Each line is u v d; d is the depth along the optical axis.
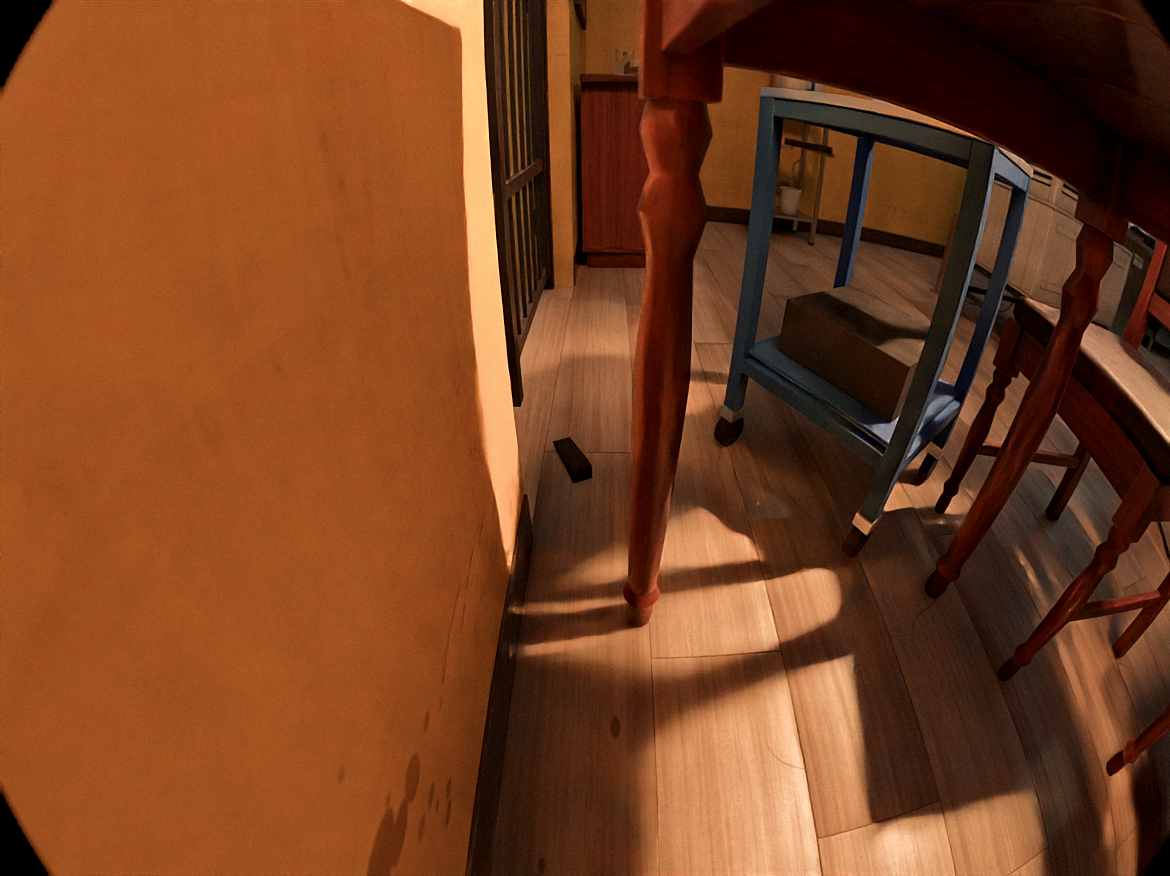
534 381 1.170
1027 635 0.541
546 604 0.676
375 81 0.189
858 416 0.668
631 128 1.531
